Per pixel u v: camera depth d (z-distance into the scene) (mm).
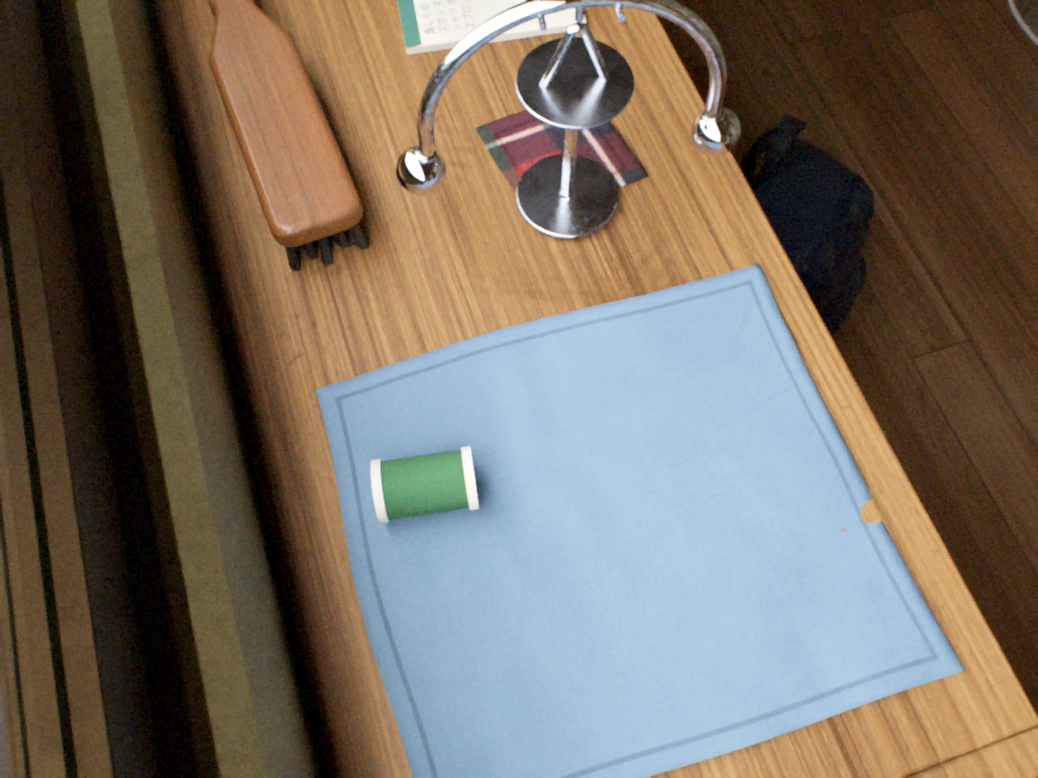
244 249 495
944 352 1478
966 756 388
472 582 417
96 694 278
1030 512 1366
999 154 1644
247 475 445
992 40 1757
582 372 461
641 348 466
